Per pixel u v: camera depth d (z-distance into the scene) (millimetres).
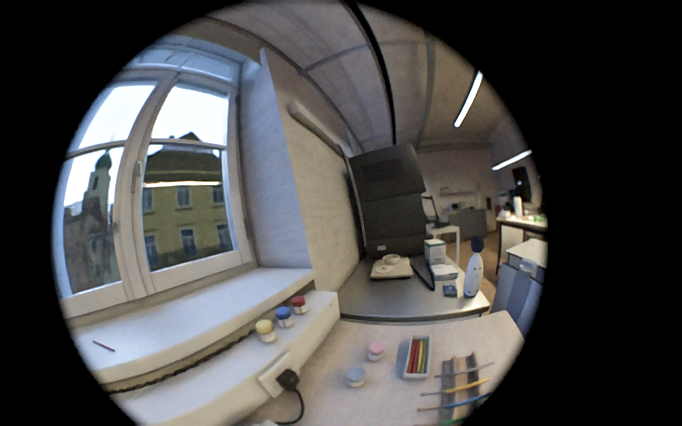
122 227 203
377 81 989
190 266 413
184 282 384
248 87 530
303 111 515
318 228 567
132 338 94
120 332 86
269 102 464
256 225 642
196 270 430
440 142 2241
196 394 76
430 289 376
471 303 182
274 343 216
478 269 187
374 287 565
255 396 125
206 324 206
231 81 499
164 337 139
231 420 70
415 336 199
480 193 1667
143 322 163
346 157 1086
